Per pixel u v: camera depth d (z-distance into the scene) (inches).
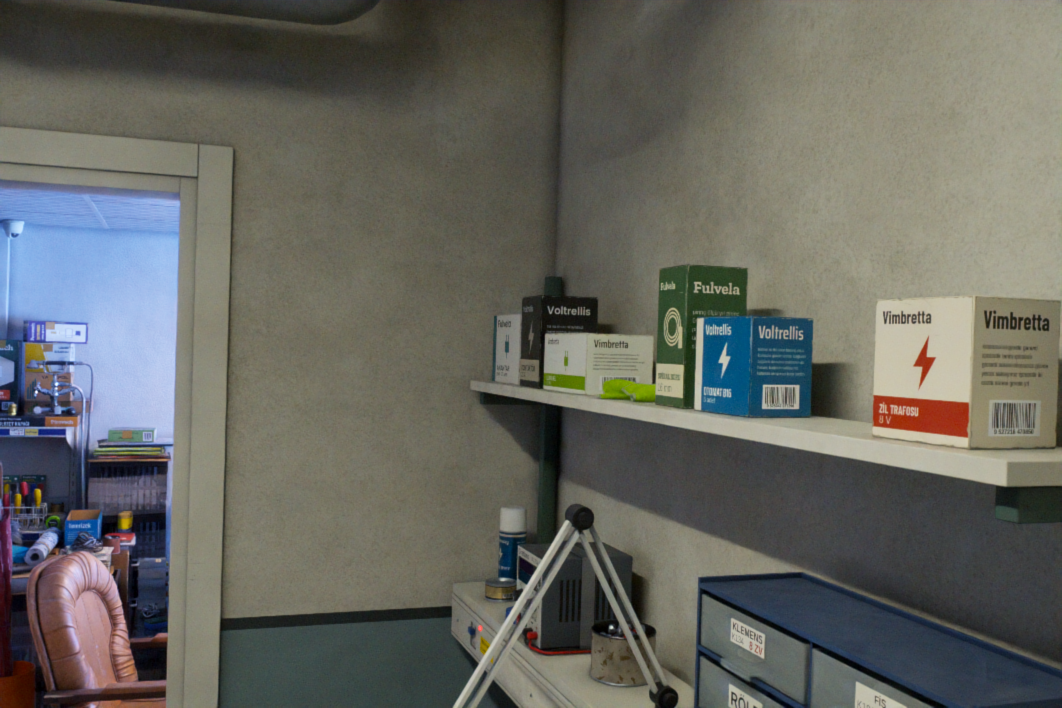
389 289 85.34
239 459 81.67
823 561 51.72
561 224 88.78
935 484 44.24
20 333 209.75
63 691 132.20
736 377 48.04
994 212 41.42
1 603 140.18
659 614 68.98
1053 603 38.15
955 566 42.98
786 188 55.77
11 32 75.81
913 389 36.01
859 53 50.02
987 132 41.90
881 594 47.42
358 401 84.67
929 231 45.00
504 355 81.44
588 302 73.50
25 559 174.39
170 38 79.41
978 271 42.17
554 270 90.08
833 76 51.98
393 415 85.65
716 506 62.09
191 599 80.22
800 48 54.84
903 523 46.12
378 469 85.32
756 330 47.14
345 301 84.18
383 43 84.81
